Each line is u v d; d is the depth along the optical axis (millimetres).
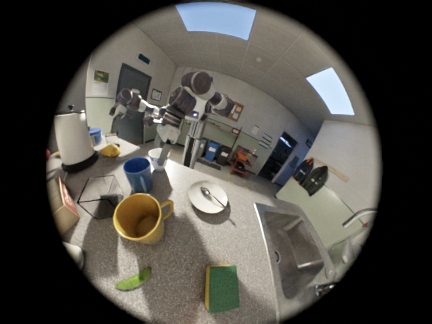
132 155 292
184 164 1162
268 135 2332
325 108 612
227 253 141
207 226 194
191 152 1040
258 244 174
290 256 223
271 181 3304
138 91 1018
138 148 357
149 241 80
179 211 202
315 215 805
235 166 2491
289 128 2054
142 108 318
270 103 1809
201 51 799
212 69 1454
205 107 605
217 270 86
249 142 2562
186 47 671
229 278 74
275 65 625
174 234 145
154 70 958
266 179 3256
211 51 777
